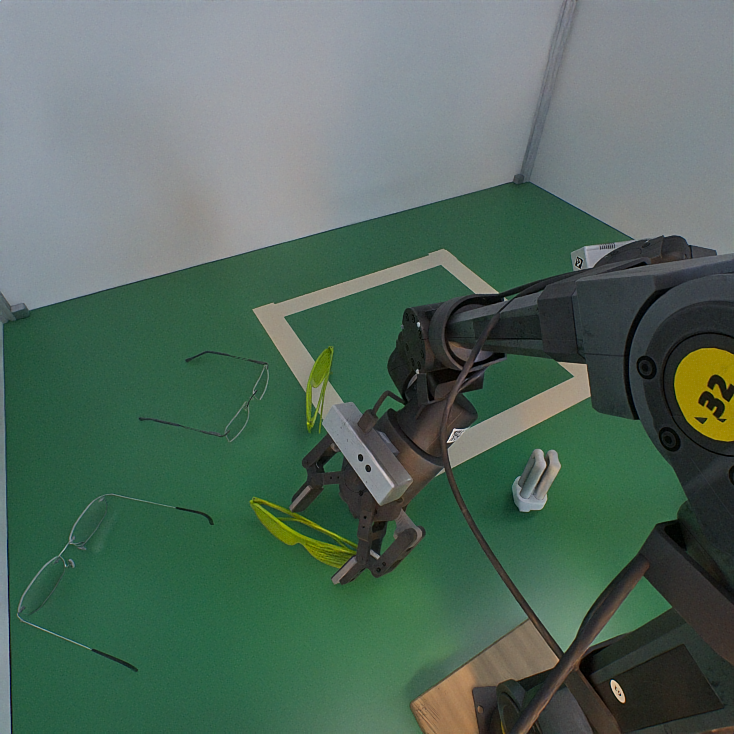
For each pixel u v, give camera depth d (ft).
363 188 3.175
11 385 2.208
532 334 0.737
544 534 1.727
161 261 2.798
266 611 1.531
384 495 1.174
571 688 0.767
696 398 0.393
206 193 2.674
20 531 1.710
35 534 1.703
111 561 1.638
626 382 0.477
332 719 1.333
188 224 2.737
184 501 1.802
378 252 3.064
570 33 3.114
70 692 1.370
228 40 2.262
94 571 1.613
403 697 1.372
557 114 3.408
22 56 1.943
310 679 1.400
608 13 2.861
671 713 0.572
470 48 2.912
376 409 1.223
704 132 2.631
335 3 2.388
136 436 2.012
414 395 1.414
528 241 3.186
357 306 2.662
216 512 1.772
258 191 2.820
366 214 3.325
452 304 1.071
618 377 0.483
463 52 2.906
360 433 1.251
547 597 1.573
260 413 2.109
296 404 2.149
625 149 3.058
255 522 1.746
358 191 3.170
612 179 3.209
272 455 1.953
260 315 2.593
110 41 2.050
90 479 1.863
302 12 2.341
